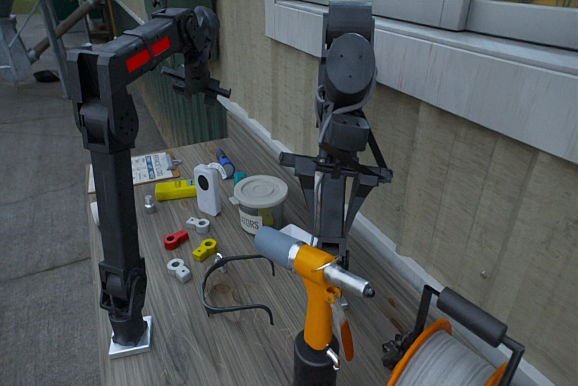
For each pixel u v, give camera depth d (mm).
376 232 876
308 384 591
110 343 744
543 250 538
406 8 720
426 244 752
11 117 4458
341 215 761
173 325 803
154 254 993
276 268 959
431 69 620
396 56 684
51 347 1871
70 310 2069
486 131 579
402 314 778
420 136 681
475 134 598
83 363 1802
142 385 689
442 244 713
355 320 826
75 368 1779
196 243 1035
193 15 736
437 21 663
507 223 580
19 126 4236
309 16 917
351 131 436
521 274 574
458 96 584
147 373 709
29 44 7973
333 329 805
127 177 646
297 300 871
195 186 1221
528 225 535
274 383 699
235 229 1091
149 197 1146
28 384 1709
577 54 496
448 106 605
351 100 474
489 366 495
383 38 704
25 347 1869
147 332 766
